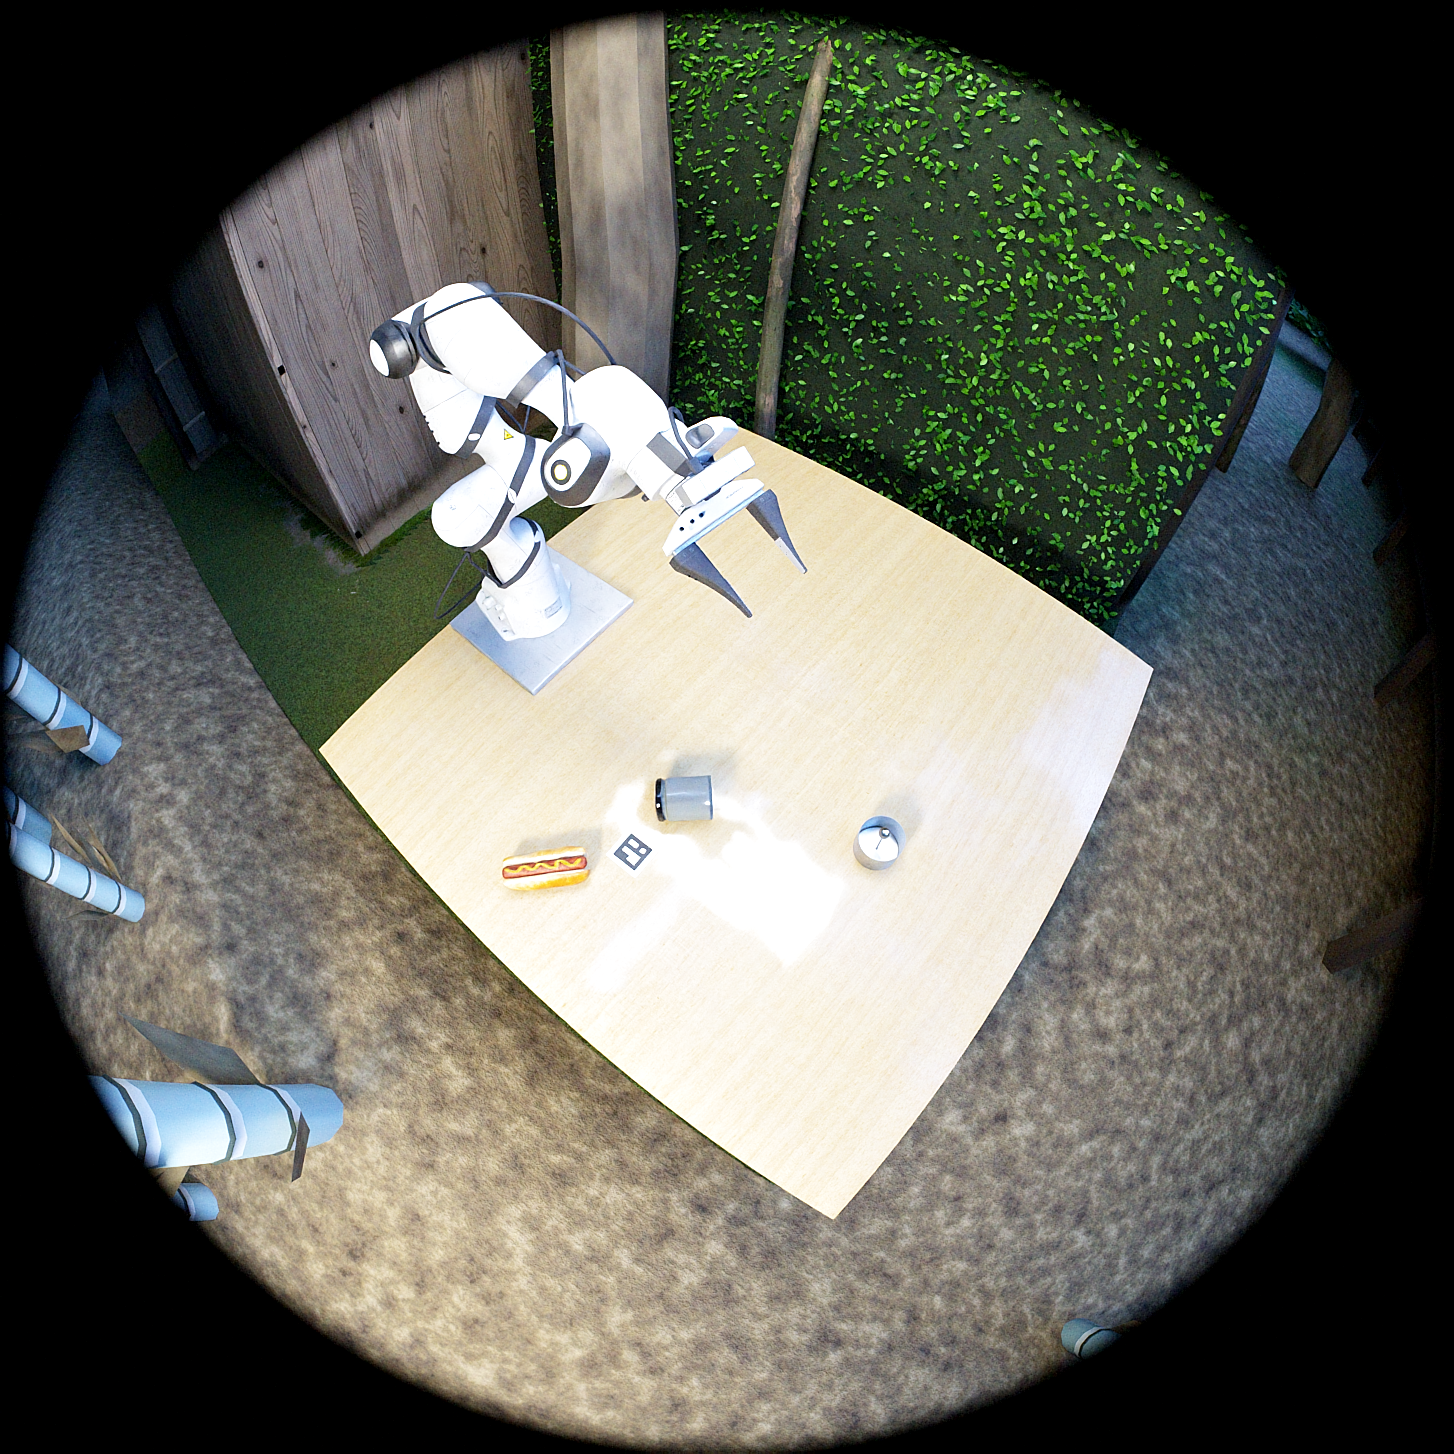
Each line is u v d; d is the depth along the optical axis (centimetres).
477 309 67.1
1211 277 79.7
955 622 133.5
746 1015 96.4
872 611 134.4
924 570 140.6
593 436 68.9
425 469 245.1
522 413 270.3
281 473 259.3
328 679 215.0
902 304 141.5
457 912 103.5
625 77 100.5
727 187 138.6
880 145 105.0
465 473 265.9
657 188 136.1
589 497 73.8
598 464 70.2
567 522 250.5
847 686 125.4
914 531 146.7
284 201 110.5
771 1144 86.0
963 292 128.3
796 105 104.8
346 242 142.6
